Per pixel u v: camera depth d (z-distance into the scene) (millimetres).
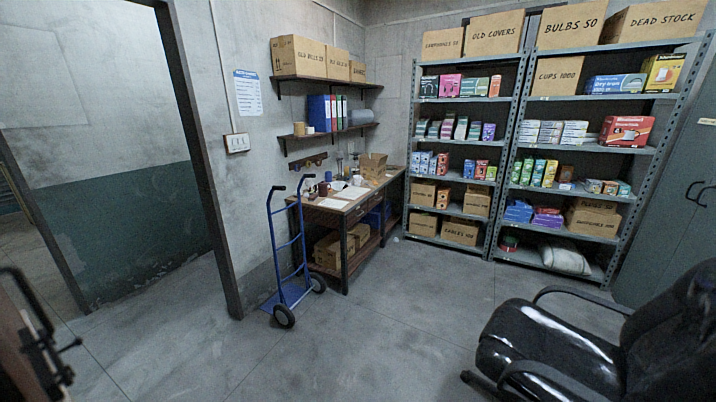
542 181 2128
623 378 973
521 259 2384
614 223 1983
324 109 2028
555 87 1897
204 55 1361
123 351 1656
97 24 1755
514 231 2712
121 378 1491
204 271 2442
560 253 2217
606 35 1819
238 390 1418
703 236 1317
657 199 1708
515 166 2175
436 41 2178
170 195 2337
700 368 624
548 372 833
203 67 1366
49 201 1687
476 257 2593
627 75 1687
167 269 2415
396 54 2733
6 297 768
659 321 893
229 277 1742
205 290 2191
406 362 1556
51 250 1750
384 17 2676
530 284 2200
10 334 449
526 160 2117
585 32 1729
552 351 1084
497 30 1955
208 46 1372
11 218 3693
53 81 1622
